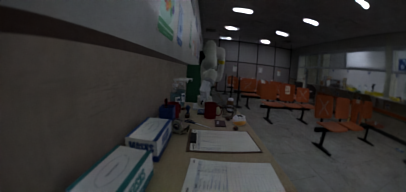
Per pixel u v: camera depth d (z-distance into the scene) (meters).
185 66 2.149
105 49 0.366
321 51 5.774
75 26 0.231
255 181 0.393
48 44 0.168
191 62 2.975
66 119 0.236
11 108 0.099
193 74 2.327
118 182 0.244
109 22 0.359
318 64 6.094
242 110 4.334
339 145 2.015
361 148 1.766
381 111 2.324
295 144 2.197
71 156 0.242
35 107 0.152
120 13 0.406
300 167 1.552
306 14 3.430
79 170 0.262
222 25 6.073
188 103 1.370
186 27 1.896
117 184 0.238
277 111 4.458
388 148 1.490
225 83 7.276
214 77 0.972
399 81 2.768
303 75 8.100
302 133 2.669
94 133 0.339
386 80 2.352
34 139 0.145
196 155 0.532
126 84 0.523
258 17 4.590
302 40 6.193
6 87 0.088
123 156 0.337
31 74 0.139
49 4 0.143
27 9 0.099
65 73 0.227
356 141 2.076
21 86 0.119
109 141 0.415
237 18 5.005
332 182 1.164
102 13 0.316
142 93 0.688
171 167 0.445
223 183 0.387
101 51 0.349
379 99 2.244
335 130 1.606
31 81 0.140
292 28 4.933
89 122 0.319
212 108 0.953
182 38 1.680
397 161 1.017
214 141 0.647
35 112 0.152
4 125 0.082
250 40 8.331
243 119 0.872
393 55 1.984
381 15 1.620
